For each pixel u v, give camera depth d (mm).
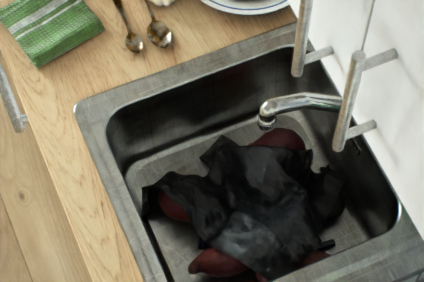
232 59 1701
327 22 1004
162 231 1754
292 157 1699
